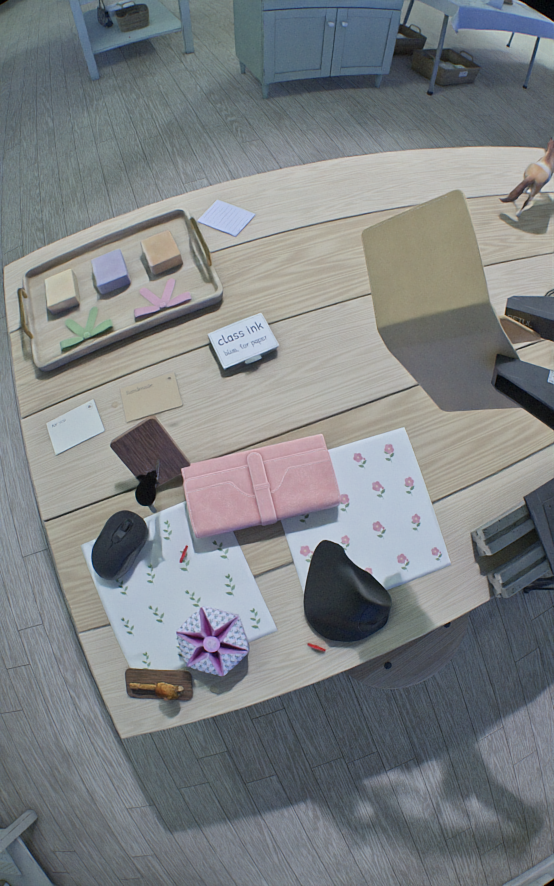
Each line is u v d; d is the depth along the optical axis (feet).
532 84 6.958
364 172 2.582
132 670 1.849
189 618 1.793
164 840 3.533
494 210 2.533
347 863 3.436
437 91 6.430
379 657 2.743
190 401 2.177
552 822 3.378
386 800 3.671
